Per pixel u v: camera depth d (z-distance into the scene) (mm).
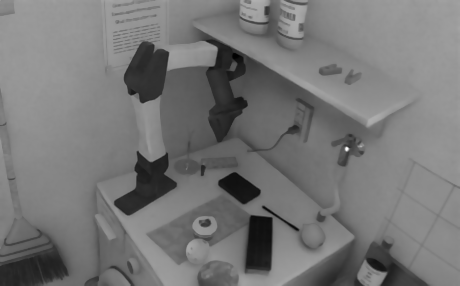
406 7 756
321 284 1008
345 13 942
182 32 1279
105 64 1237
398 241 848
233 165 1318
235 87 1438
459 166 693
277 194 1178
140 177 1229
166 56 1036
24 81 1184
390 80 812
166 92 1349
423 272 789
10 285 1430
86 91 1256
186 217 1154
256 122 1408
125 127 1352
